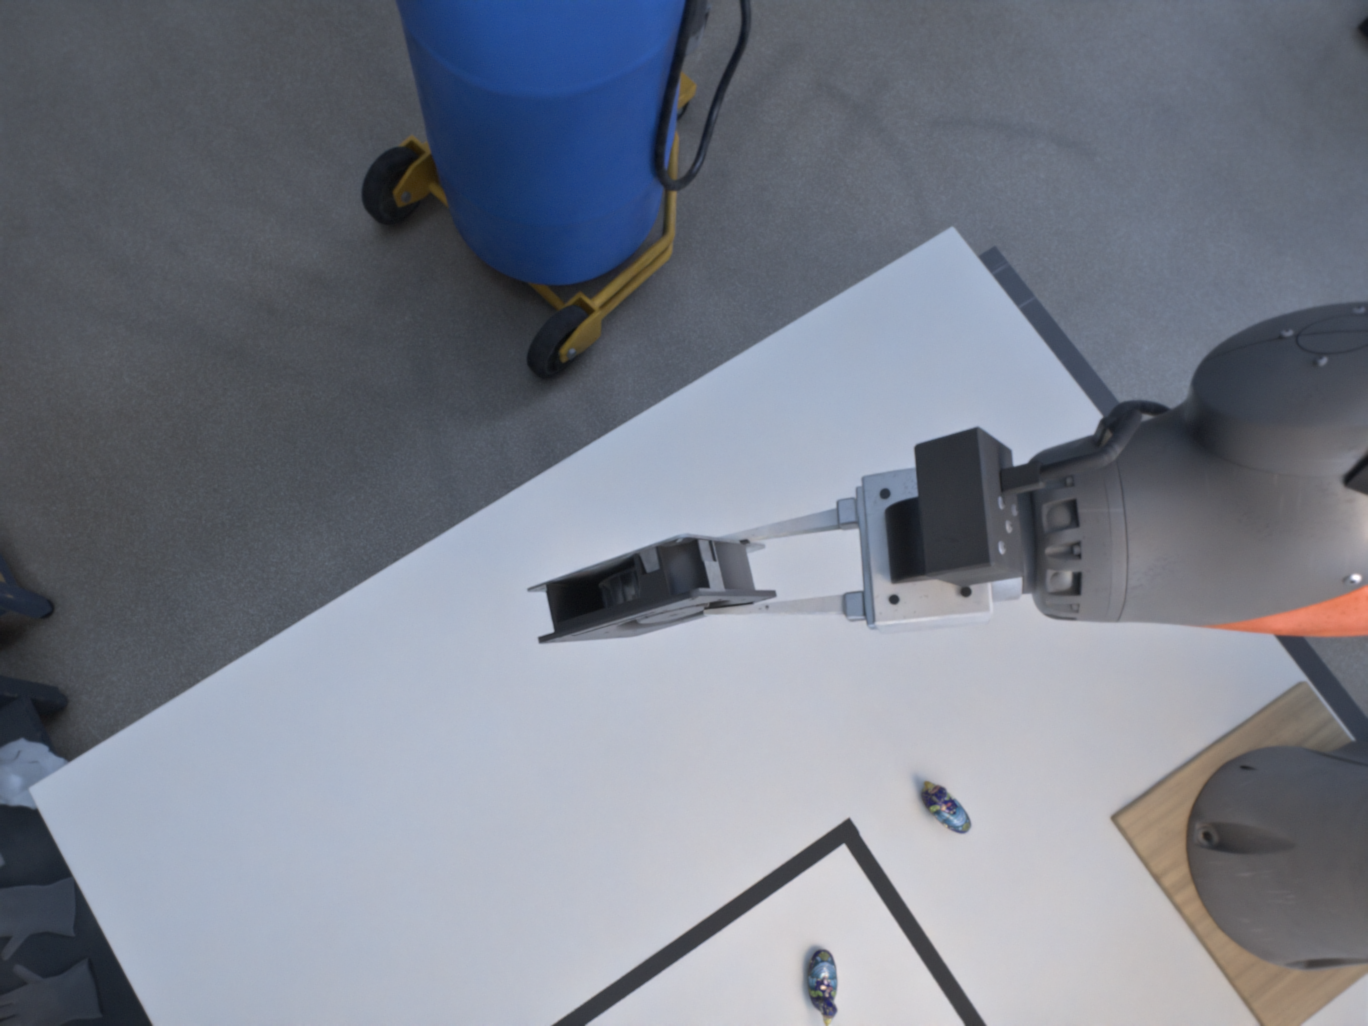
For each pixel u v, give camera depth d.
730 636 0.935
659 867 0.893
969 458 0.374
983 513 0.369
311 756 0.908
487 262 1.873
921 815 0.905
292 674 0.922
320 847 0.892
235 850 0.890
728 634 0.936
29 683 1.700
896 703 0.925
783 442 0.974
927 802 0.891
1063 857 0.899
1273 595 0.381
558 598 0.528
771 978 0.875
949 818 0.882
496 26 1.240
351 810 0.899
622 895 0.888
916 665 0.932
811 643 0.935
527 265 1.810
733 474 0.967
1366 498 0.342
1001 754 0.917
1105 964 0.881
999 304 1.007
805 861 0.895
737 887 0.890
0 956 1.562
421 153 1.917
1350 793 0.768
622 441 0.972
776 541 0.954
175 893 0.882
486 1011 0.867
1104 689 0.930
